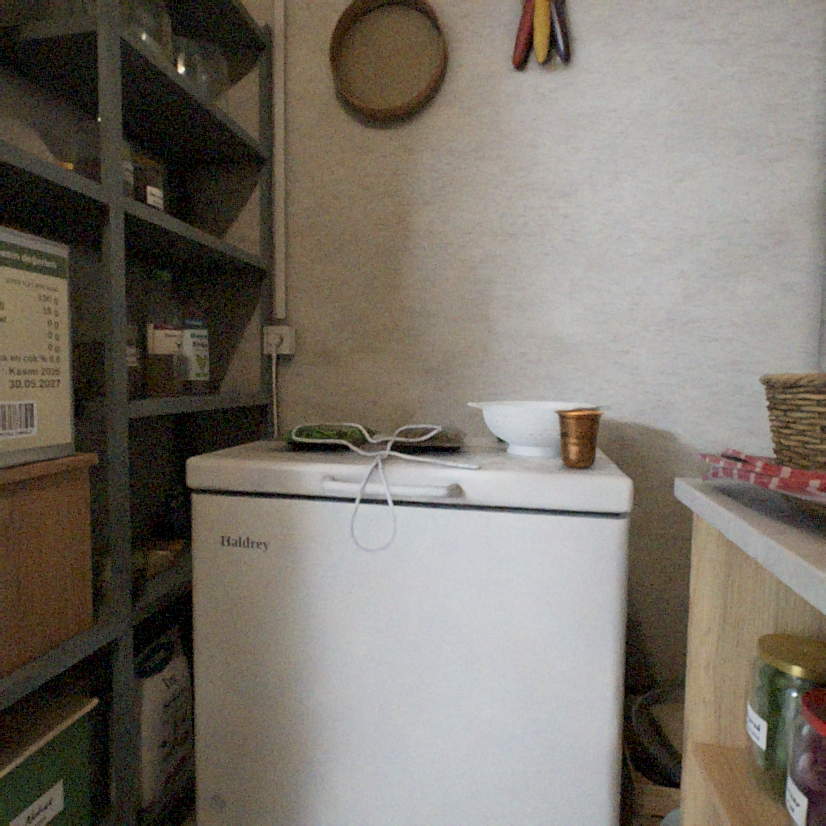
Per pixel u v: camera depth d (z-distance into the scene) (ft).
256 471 3.112
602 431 4.502
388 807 3.088
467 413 4.712
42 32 3.090
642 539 4.488
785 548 1.531
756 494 2.242
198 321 4.320
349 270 4.844
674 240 4.311
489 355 4.647
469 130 4.570
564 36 4.266
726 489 2.337
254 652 3.196
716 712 2.582
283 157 4.847
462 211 4.620
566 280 4.488
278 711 3.188
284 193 4.872
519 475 2.834
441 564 2.944
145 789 3.543
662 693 4.383
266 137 4.782
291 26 4.817
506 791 2.947
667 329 4.359
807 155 4.097
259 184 4.962
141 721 3.512
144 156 4.663
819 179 4.091
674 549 4.444
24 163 2.499
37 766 2.751
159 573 3.889
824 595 1.314
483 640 2.924
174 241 3.837
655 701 4.339
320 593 3.093
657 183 4.311
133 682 3.549
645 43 4.269
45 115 3.700
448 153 4.615
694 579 2.572
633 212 4.358
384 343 4.820
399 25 4.604
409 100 4.450
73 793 2.971
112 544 3.186
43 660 2.713
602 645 2.803
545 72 4.426
